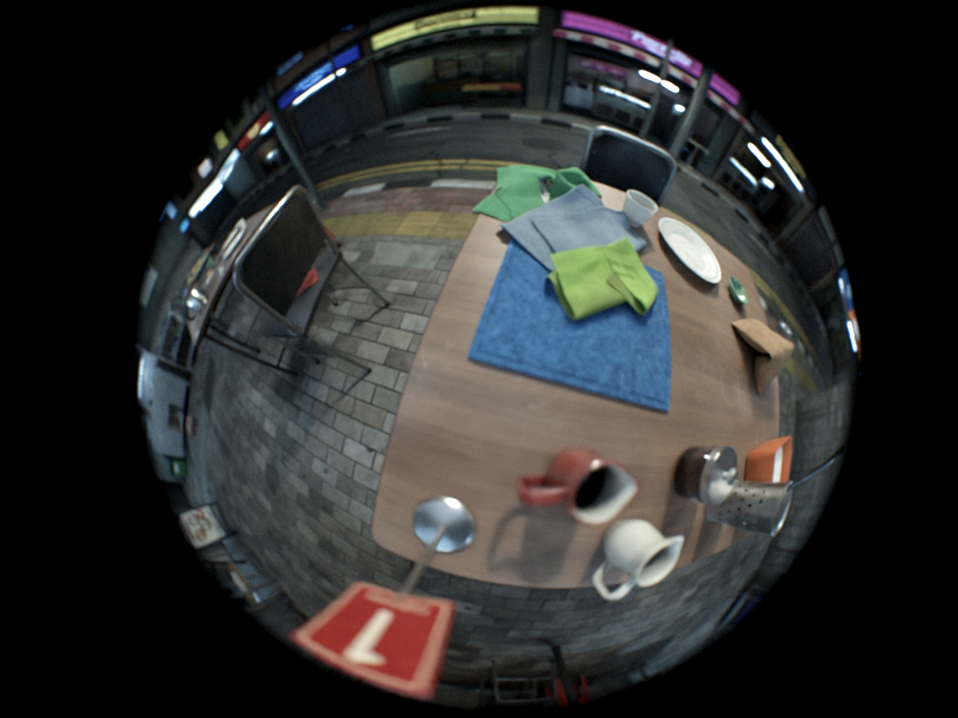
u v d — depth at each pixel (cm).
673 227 31.6
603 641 37.9
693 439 19.8
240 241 41.1
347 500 77.6
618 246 24.9
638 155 46.7
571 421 21.3
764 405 20.2
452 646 42.8
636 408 21.5
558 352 23.2
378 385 97.7
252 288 29.9
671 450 19.7
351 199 157.6
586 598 59.0
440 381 22.6
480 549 16.8
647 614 43.6
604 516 11.5
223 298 129.3
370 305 112.4
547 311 24.8
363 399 95.1
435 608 5.7
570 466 14.6
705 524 15.1
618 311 25.0
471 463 20.0
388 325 107.9
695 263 29.4
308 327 58.3
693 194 191.2
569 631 47.9
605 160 53.7
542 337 23.7
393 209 143.1
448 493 18.9
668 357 23.0
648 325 24.4
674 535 15.5
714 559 50.7
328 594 48.7
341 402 94.2
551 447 20.5
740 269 31.8
